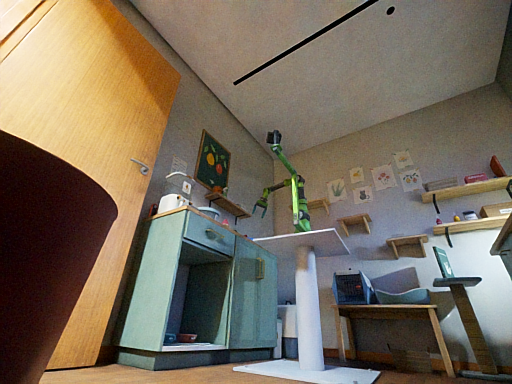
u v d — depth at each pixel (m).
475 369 1.725
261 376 1.087
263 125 3.117
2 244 0.158
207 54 2.336
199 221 1.459
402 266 2.231
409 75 2.418
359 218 2.507
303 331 1.337
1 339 0.156
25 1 1.243
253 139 3.365
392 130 2.872
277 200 3.410
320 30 2.098
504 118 2.288
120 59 1.605
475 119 2.421
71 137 1.231
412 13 1.963
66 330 1.031
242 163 2.950
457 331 1.859
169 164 1.959
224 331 1.444
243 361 1.562
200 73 2.517
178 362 1.178
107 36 1.564
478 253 1.980
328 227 2.808
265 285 1.894
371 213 2.597
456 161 2.352
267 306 1.846
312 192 3.138
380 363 1.980
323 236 1.413
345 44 2.190
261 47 2.253
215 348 1.342
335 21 2.032
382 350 2.056
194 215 1.436
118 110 1.499
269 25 2.086
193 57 2.369
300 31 2.115
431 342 1.911
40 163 0.181
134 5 2.009
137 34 1.790
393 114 2.848
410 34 2.095
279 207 3.337
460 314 1.745
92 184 0.218
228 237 1.655
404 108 2.766
